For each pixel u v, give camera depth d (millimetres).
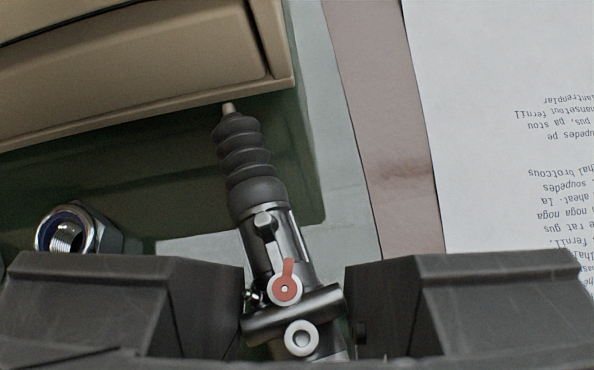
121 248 176
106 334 52
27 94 157
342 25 198
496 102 173
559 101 170
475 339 50
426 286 59
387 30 194
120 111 184
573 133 164
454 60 183
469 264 60
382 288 85
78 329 52
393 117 178
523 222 156
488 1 192
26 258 61
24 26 123
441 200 163
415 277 61
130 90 168
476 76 179
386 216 165
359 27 196
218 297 98
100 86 162
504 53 181
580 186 157
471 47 184
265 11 139
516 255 61
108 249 166
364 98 183
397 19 195
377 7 199
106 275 59
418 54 187
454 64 182
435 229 161
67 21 139
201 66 161
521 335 50
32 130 182
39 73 147
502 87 175
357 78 187
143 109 183
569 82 172
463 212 161
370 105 181
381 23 195
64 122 181
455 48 185
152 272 60
